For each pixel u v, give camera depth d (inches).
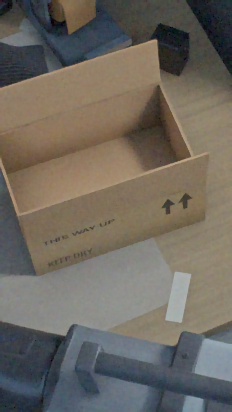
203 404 27.01
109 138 50.54
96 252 47.68
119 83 47.29
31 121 47.38
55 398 27.96
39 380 28.41
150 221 46.92
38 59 52.34
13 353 28.85
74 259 47.54
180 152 48.44
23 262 48.09
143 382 26.50
